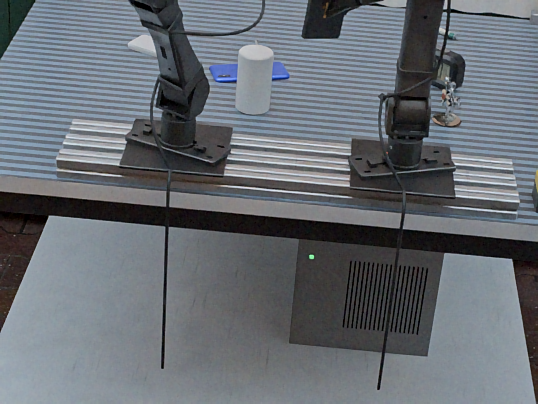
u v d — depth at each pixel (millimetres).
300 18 3088
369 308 2954
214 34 2209
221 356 2964
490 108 2738
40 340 2970
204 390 2856
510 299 3239
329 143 2470
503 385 2940
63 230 3376
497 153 2566
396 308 2949
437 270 2888
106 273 3220
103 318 3059
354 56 2920
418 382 2929
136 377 2879
